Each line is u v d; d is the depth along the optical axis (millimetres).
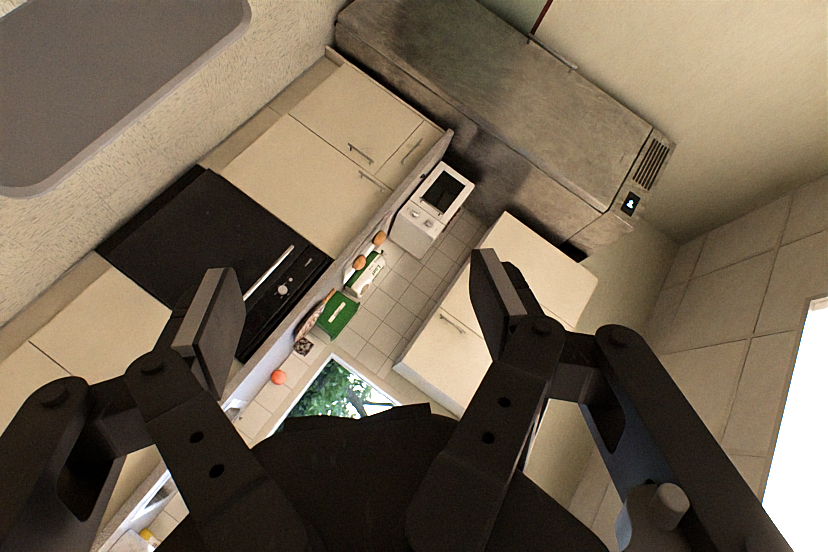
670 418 88
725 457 81
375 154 2318
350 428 88
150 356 101
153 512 1897
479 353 2320
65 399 93
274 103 2366
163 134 1831
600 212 2317
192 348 109
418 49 2351
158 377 98
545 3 2531
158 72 595
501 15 2742
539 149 2293
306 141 2254
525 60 2503
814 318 1823
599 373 107
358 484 78
